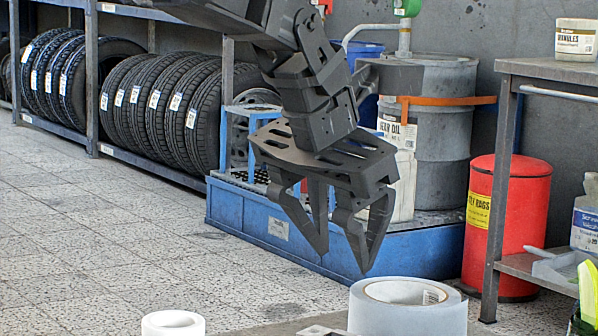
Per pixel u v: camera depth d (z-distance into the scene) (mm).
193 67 5336
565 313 3855
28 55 6831
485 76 4388
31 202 5193
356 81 871
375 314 1023
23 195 5331
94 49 6163
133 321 3597
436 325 1021
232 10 755
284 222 4380
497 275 3673
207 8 742
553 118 4113
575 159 4047
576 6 3957
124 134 5826
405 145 4200
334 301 3887
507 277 3914
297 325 1093
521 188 3825
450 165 4221
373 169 808
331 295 3954
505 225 3865
